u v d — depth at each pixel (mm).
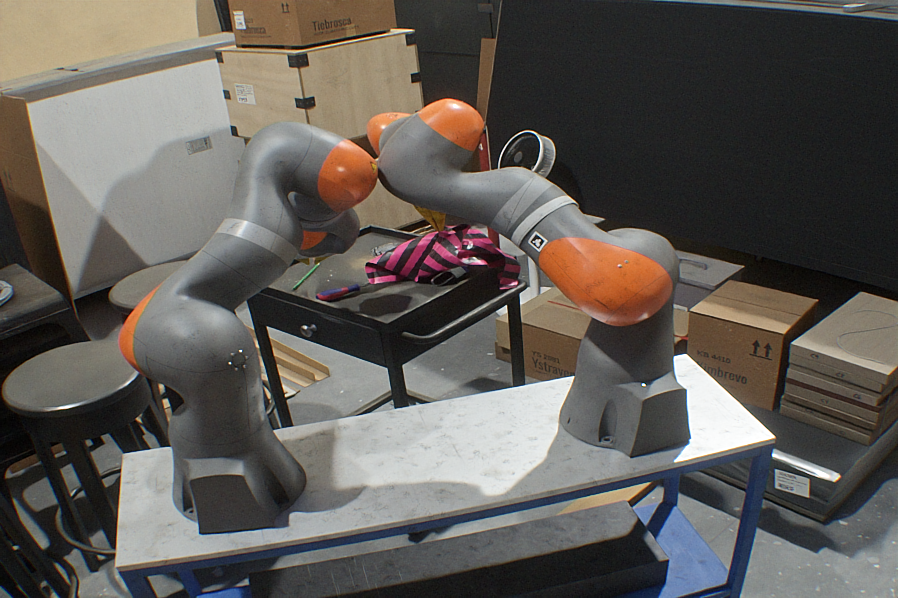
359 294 2091
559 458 1540
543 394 1747
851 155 2411
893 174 2338
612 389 1518
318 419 2857
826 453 2157
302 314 2086
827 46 2296
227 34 4185
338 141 1434
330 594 1731
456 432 1646
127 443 2165
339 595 1727
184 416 1355
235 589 1881
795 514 2193
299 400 2979
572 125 3149
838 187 2494
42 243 3450
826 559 2012
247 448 1399
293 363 3136
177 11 4867
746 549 1696
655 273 1386
